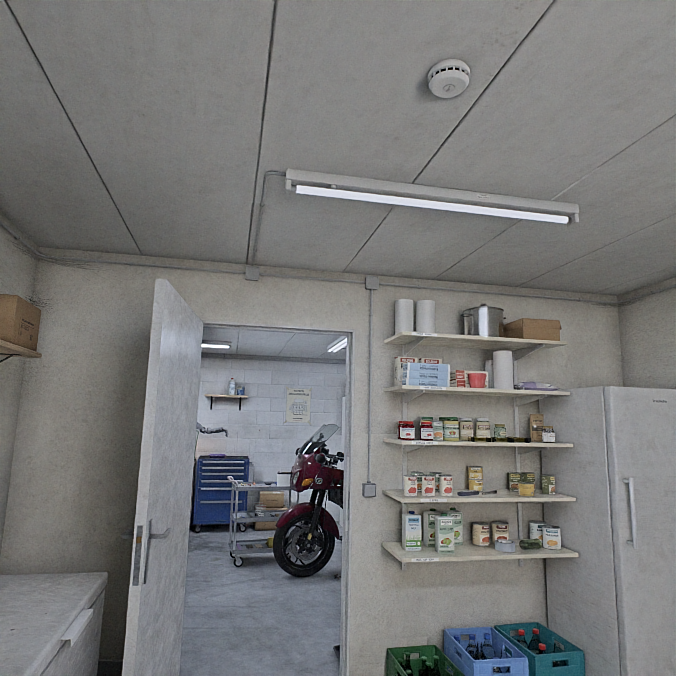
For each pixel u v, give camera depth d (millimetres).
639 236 2443
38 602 1746
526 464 3218
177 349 2269
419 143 1676
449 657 2826
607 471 2653
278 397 7462
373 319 3160
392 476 3031
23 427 2671
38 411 2697
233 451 7214
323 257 2881
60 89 1444
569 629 2863
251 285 3037
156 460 1972
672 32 1179
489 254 2758
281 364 7546
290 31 1206
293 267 3086
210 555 5508
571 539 2889
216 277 3001
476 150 1711
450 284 3306
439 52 1262
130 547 2686
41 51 1294
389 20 1165
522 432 3247
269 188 2033
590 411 2797
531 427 3113
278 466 7309
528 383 3033
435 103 1464
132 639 1791
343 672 2846
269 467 7282
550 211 2082
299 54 1281
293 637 3496
